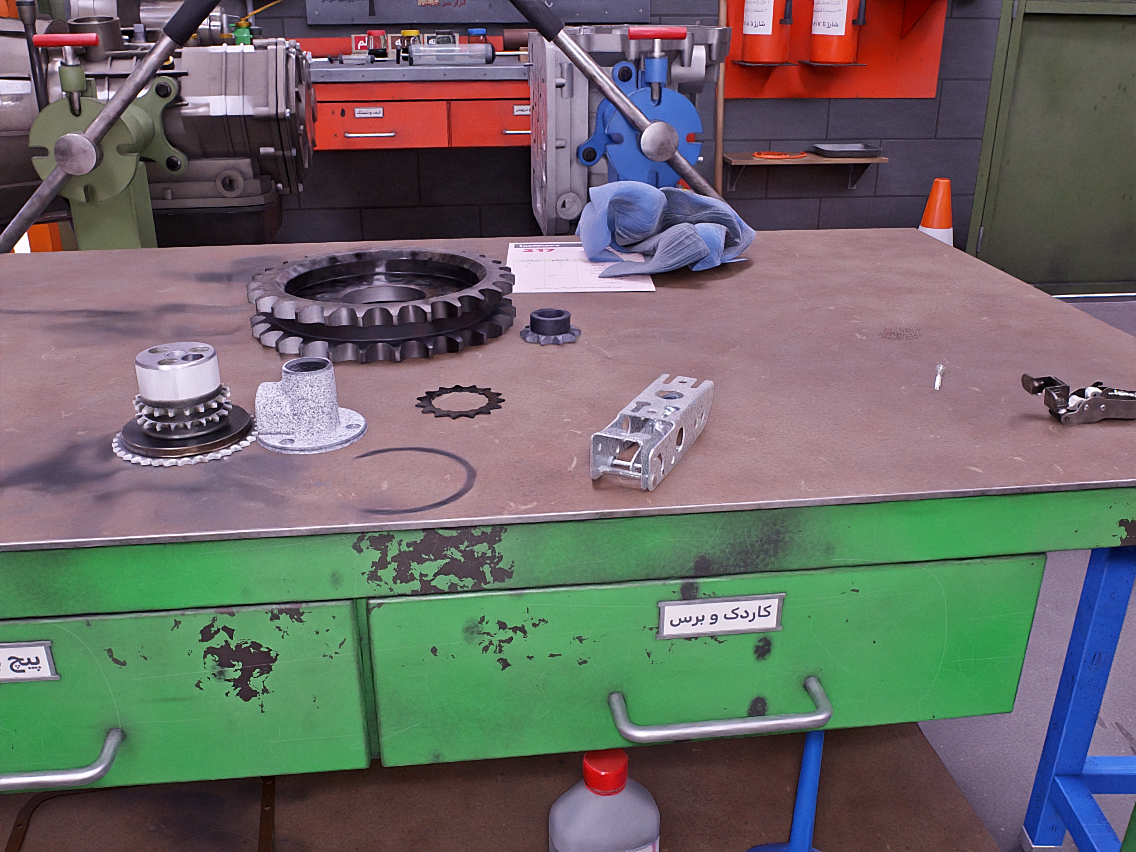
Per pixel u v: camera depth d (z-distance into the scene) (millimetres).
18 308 945
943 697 686
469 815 1142
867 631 655
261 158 1473
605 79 1212
